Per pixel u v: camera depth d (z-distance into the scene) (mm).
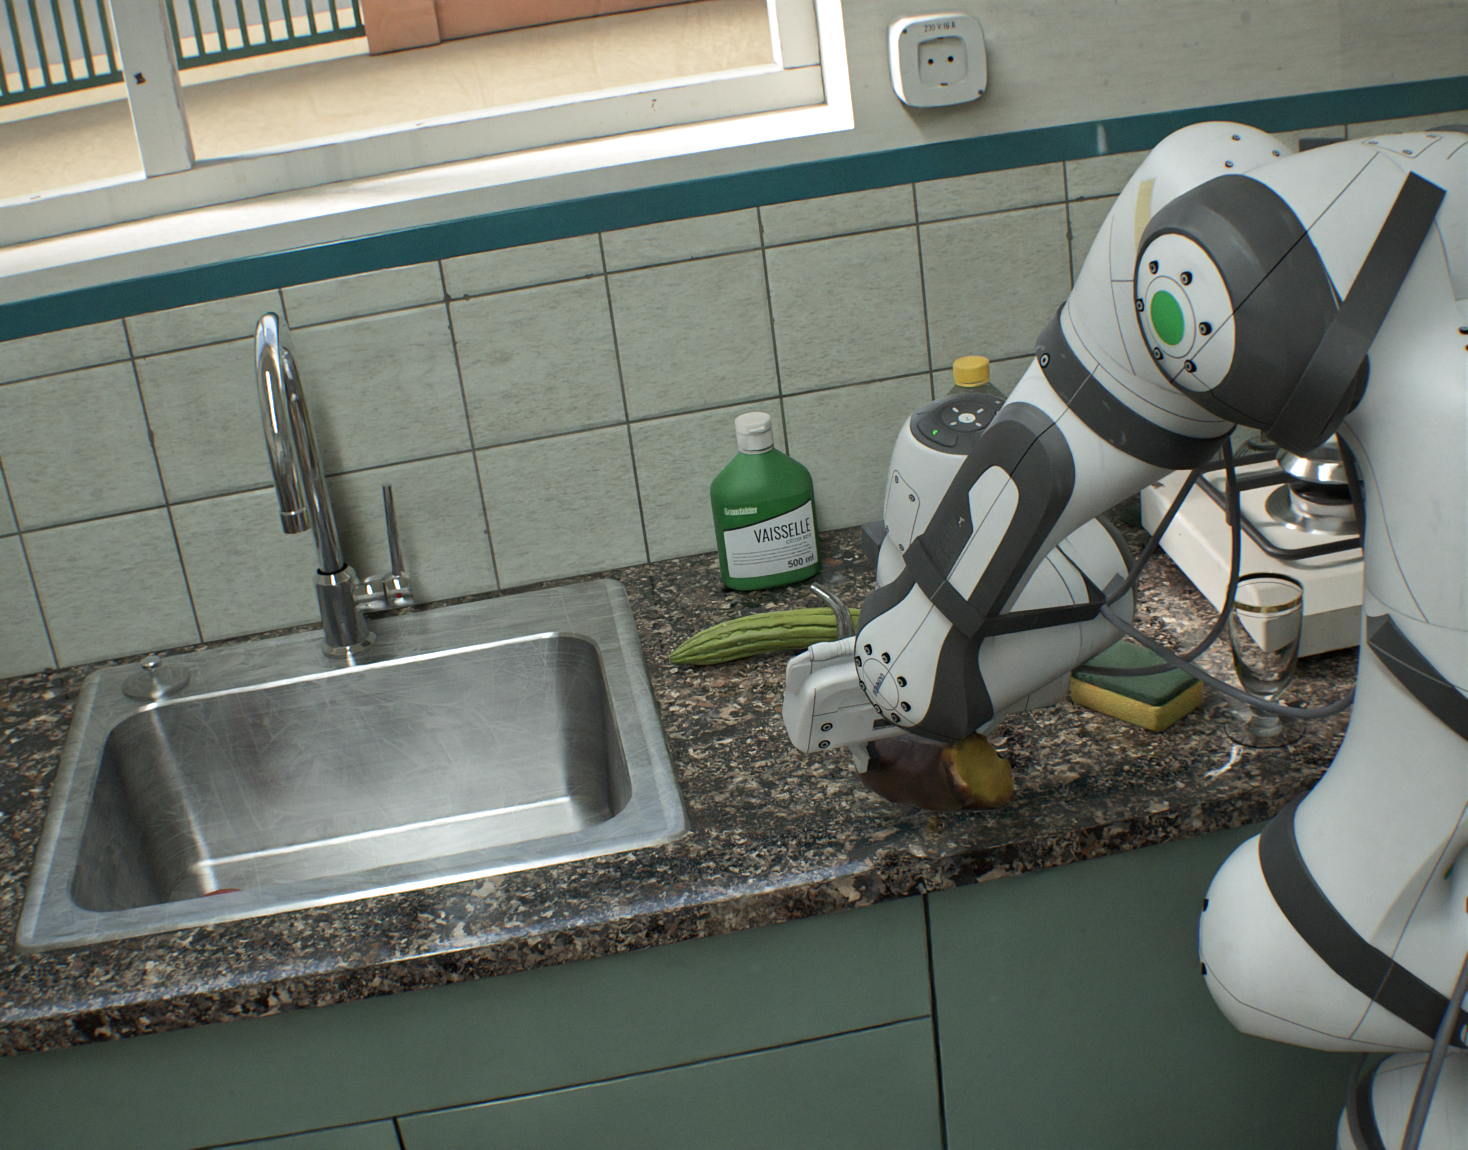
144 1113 1472
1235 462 1818
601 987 1488
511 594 1944
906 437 1197
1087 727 1581
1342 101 1888
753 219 1846
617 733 1668
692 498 1949
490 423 1885
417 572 1934
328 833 1885
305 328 1818
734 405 1917
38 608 1884
